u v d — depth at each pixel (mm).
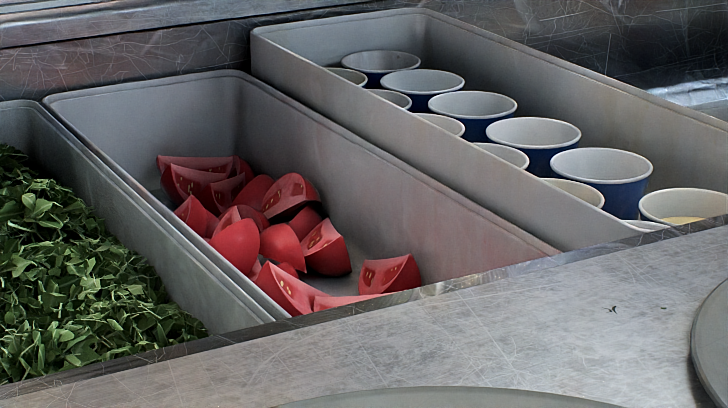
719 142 903
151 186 1145
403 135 933
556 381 553
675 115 938
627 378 555
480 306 620
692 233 700
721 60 1446
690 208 877
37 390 548
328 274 963
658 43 1395
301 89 1067
